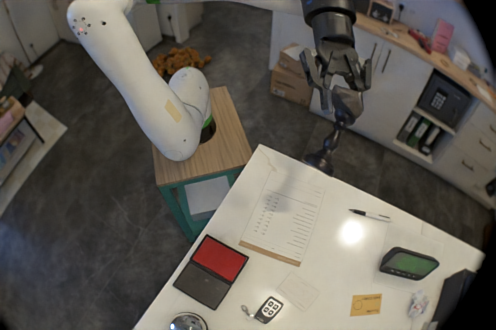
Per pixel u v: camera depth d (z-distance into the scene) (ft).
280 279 1.677
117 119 6.672
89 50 1.411
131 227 4.951
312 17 1.290
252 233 1.891
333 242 1.802
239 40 8.568
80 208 5.192
